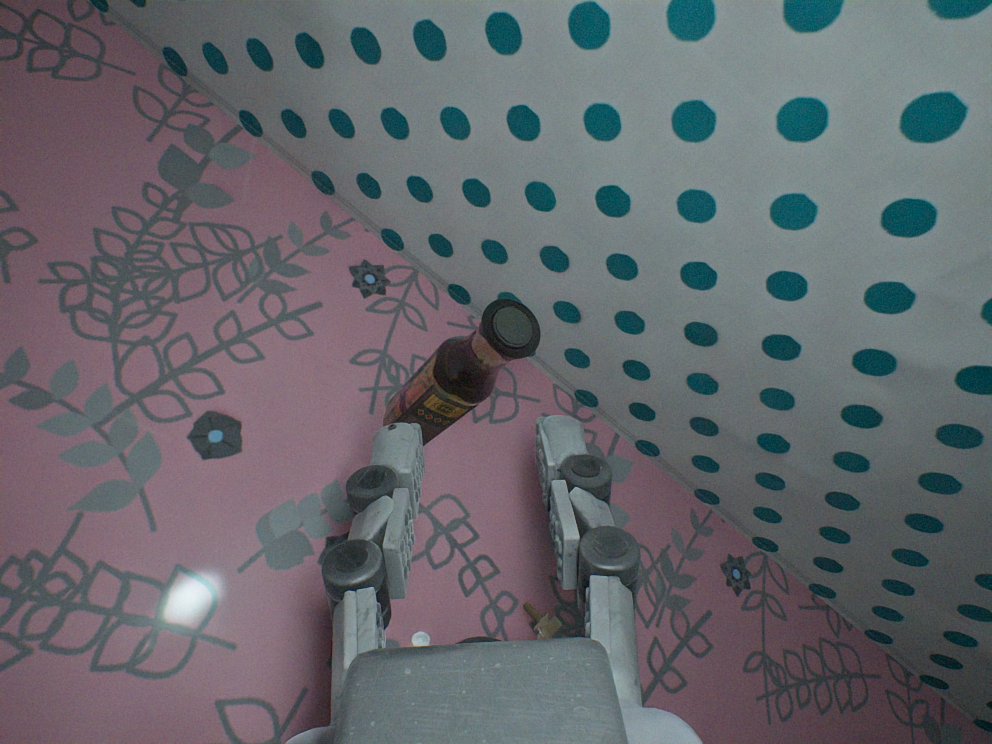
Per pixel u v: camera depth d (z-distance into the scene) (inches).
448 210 10.98
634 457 13.29
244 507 9.71
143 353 9.92
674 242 9.10
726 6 6.65
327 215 12.27
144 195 10.87
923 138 6.63
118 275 10.19
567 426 6.76
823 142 7.13
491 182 10.02
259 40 10.33
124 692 8.30
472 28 8.27
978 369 8.20
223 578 9.24
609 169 8.76
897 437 9.66
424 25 8.59
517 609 10.96
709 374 10.69
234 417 10.14
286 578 9.59
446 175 10.40
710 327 9.92
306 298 11.43
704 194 8.32
